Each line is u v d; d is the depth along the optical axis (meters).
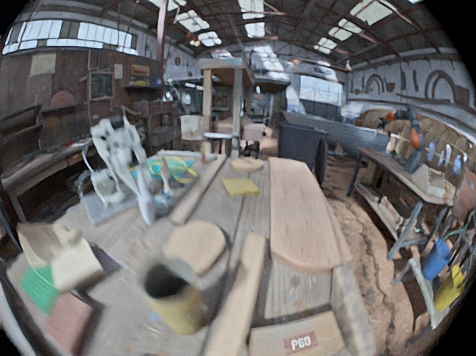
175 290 0.167
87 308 0.127
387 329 0.419
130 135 0.312
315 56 9.215
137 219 0.352
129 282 0.208
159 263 0.139
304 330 0.128
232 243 0.310
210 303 0.196
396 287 0.689
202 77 6.789
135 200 0.392
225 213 0.391
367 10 2.090
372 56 5.291
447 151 1.490
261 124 1.006
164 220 0.358
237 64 0.740
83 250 0.217
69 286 0.139
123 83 2.480
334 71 9.536
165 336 0.142
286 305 0.188
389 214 1.186
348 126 2.764
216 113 1.483
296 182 0.500
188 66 10.723
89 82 1.488
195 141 4.843
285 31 7.779
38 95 0.914
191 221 0.361
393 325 0.414
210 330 0.173
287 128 2.000
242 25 7.096
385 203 1.291
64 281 0.137
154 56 6.756
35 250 0.152
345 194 2.177
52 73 0.996
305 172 0.578
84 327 0.103
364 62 6.597
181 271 0.150
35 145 1.083
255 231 0.338
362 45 4.923
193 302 0.115
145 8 3.808
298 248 0.263
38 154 1.083
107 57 1.858
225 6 5.076
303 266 0.231
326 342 0.105
